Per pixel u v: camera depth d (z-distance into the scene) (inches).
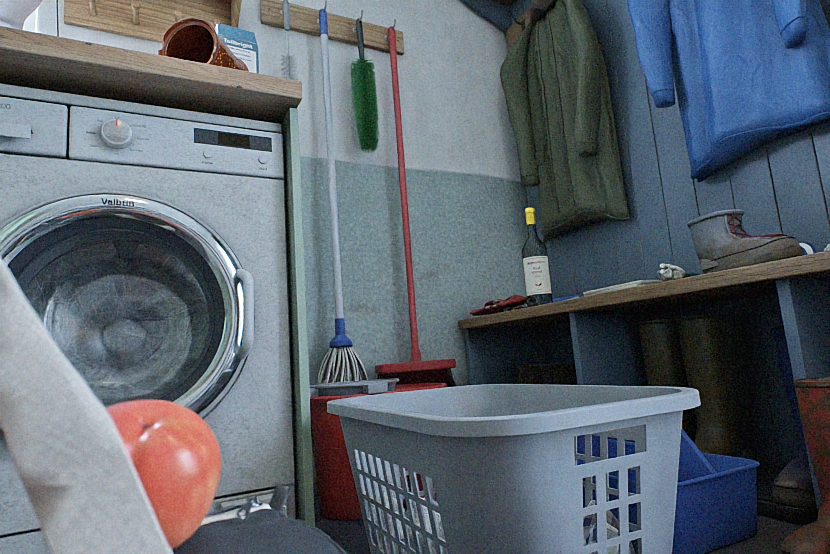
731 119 49.71
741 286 39.73
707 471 33.22
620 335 56.29
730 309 53.57
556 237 76.29
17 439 8.17
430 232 73.53
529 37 76.73
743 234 43.43
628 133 65.04
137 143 37.75
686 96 54.56
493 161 81.15
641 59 55.72
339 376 59.35
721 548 32.69
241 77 39.19
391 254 70.07
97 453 8.61
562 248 75.18
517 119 75.71
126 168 37.27
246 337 35.68
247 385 38.52
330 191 64.07
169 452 10.21
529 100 76.81
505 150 82.69
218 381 35.95
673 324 52.45
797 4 43.69
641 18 56.23
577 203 67.25
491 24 86.04
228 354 36.51
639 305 51.88
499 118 83.27
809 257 33.98
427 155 75.58
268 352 39.62
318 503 50.67
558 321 70.81
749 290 43.87
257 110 42.49
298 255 40.47
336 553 13.09
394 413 25.58
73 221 33.81
